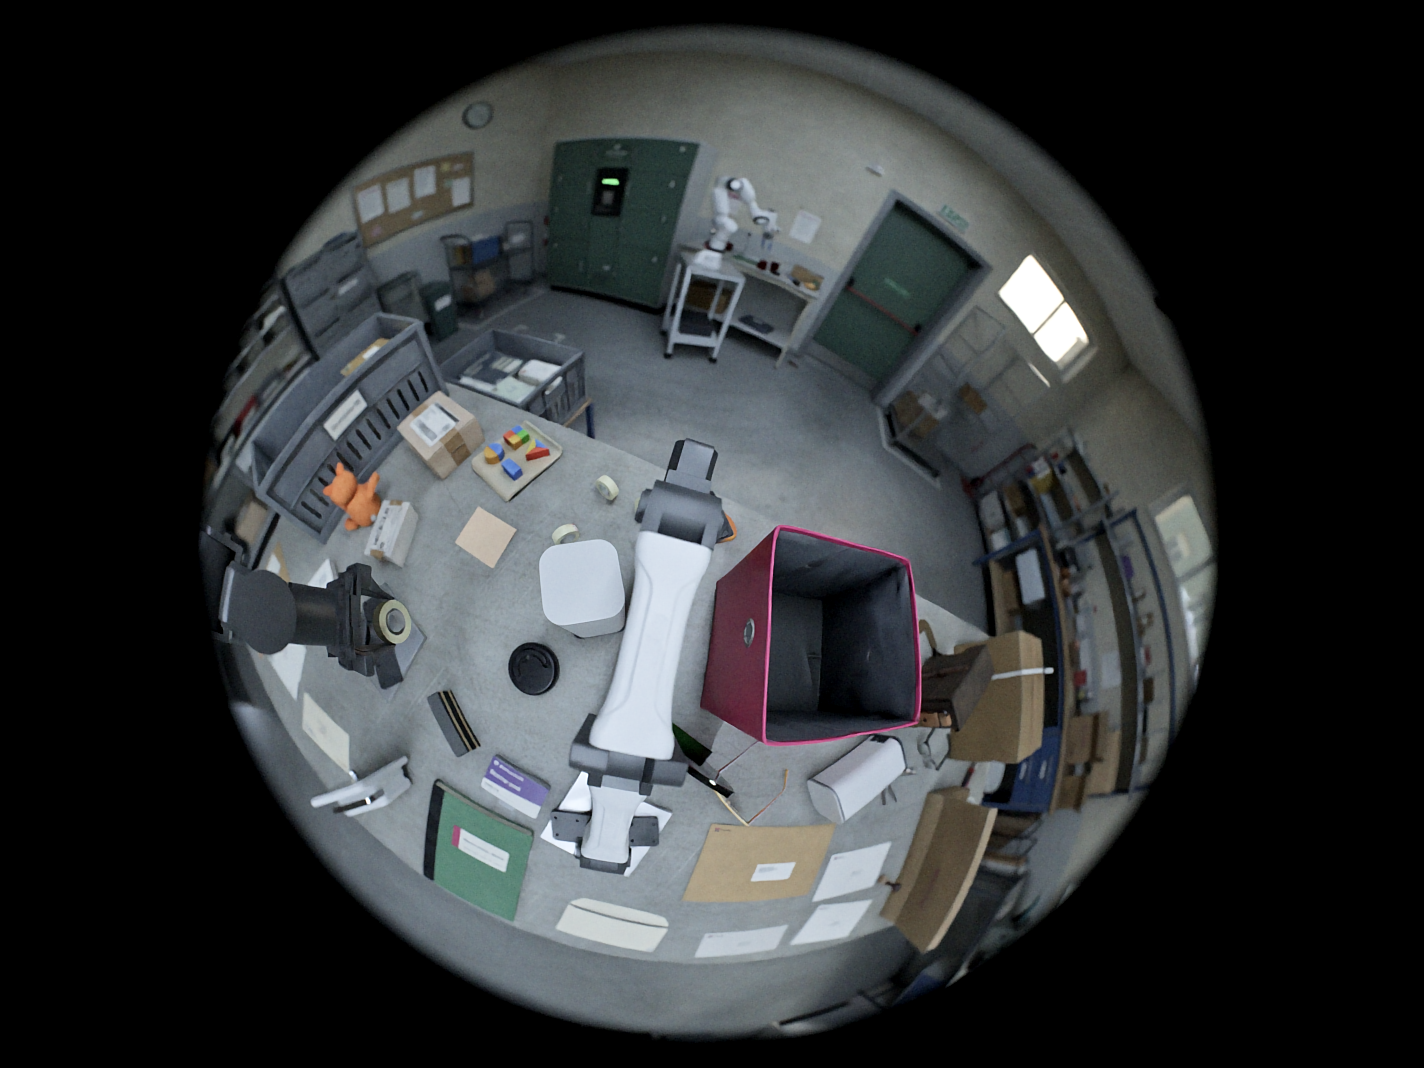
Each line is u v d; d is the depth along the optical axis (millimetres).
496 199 1138
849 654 505
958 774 530
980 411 1994
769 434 2044
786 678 552
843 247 1644
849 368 2866
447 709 315
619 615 363
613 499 630
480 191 907
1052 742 700
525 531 541
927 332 1997
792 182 1240
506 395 869
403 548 413
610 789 210
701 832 375
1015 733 381
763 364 2508
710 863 339
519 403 786
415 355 423
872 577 503
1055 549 1456
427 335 1577
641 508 260
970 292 1381
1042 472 1769
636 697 190
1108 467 1014
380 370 341
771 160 1089
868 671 442
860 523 1932
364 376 302
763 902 296
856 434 2439
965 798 438
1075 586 1268
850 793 381
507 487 546
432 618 402
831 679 530
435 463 471
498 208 1257
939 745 567
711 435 1874
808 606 638
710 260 1508
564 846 287
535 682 413
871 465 2294
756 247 1916
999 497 2479
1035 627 1634
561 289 2330
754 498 1743
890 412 2687
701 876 319
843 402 2646
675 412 1881
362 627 251
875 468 2296
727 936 228
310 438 210
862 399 2846
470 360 907
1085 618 1082
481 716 365
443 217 834
